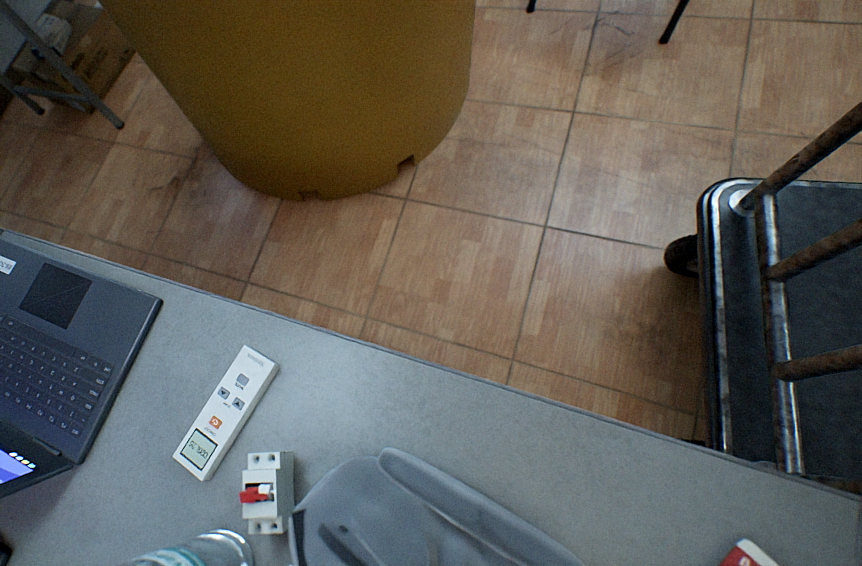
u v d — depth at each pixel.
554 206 1.327
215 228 1.600
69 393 0.633
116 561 0.556
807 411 0.796
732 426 0.815
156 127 1.843
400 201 1.456
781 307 0.800
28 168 1.950
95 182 1.822
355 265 1.419
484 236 1.348
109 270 0.712
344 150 1.274
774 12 1.362
